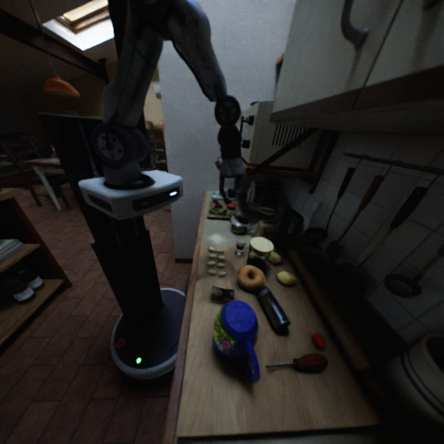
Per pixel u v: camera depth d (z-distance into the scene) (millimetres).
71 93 2021
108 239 598
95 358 1001
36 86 3353
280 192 1178
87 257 1702
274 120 545
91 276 1506
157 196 482
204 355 344
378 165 493
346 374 340
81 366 963
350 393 315
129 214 436
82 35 2669
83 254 1733
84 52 2833
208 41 306
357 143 570
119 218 426
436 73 147
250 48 877
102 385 904
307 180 828
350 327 448
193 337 372
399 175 436
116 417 812
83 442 741
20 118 3629
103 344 1066
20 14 1897
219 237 758
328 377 333
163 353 869
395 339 416
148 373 800
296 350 369
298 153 735
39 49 2246
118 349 865
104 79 3518
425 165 384
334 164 671
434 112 184
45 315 1184
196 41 299
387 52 193
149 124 3781
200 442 260
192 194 1332
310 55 355
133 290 797
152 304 986
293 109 415
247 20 821
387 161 433
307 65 365
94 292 1373
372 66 212
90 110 3808
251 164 817
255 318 309
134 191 425
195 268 578
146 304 932
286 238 802
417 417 286
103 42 2745
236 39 856
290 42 461
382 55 198
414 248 395
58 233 1990
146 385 890
